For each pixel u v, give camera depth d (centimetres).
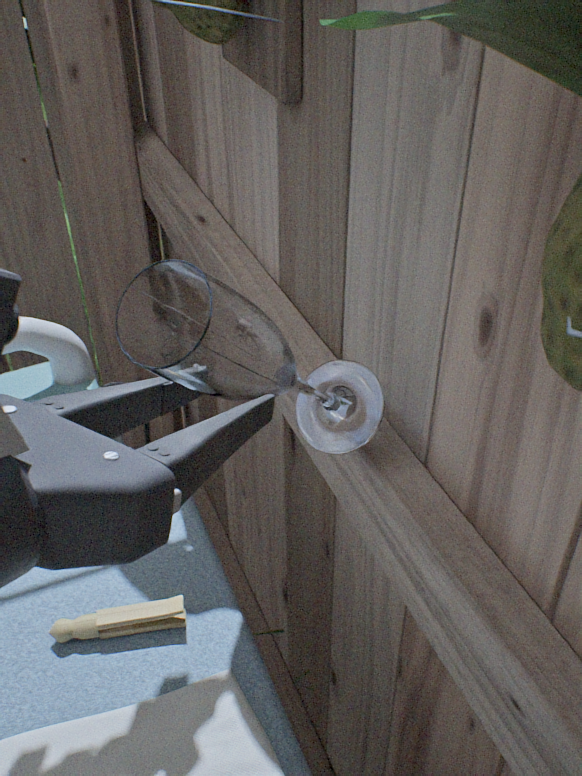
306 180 62.2
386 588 68.0
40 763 47.7
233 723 49.6
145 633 55.2
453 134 41.3
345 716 91.9
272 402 39.4
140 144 106.7
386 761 80.8
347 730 92.7
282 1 54.0
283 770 47.3
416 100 43.9
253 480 107.3
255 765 47.4
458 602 46.2
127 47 108.3
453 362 47.2
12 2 99.7
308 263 66.3
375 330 56.8
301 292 69.8
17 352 128.6
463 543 48.4
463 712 59.0
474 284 42.9
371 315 56.8
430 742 67.2
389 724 77.2
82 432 30.0
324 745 106.2
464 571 46.6
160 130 107.9
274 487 97.0
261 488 103.9
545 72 20.7
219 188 86.9
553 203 35.2
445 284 45.8
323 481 77.5
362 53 48.5
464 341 45.4
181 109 94.1
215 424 34.3
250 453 105.0
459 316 45.2
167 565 60.1
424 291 48.4
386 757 81.3
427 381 51.0
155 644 54.4
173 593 57.9
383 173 49.7
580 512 39.3
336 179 56.7
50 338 66.5
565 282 20.8
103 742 48.7
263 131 68.8
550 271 21.5
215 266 82.1
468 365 45.6
